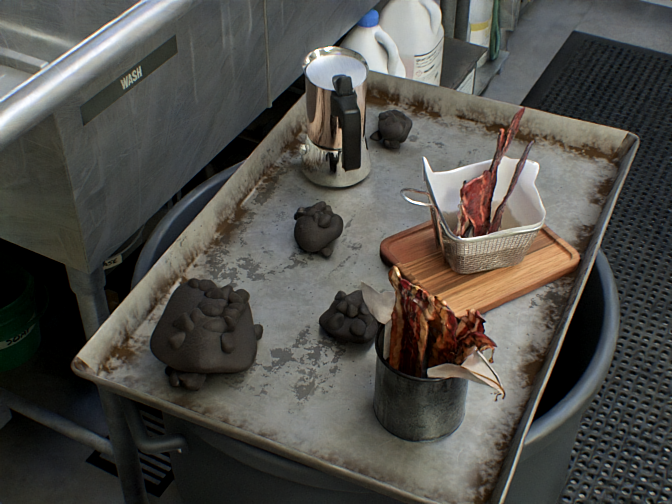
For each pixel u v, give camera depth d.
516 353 1.077
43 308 1.979
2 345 1.985
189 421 1.024
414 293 0.927
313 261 1.186
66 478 1.842
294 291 1.147
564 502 1.799
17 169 1.271
